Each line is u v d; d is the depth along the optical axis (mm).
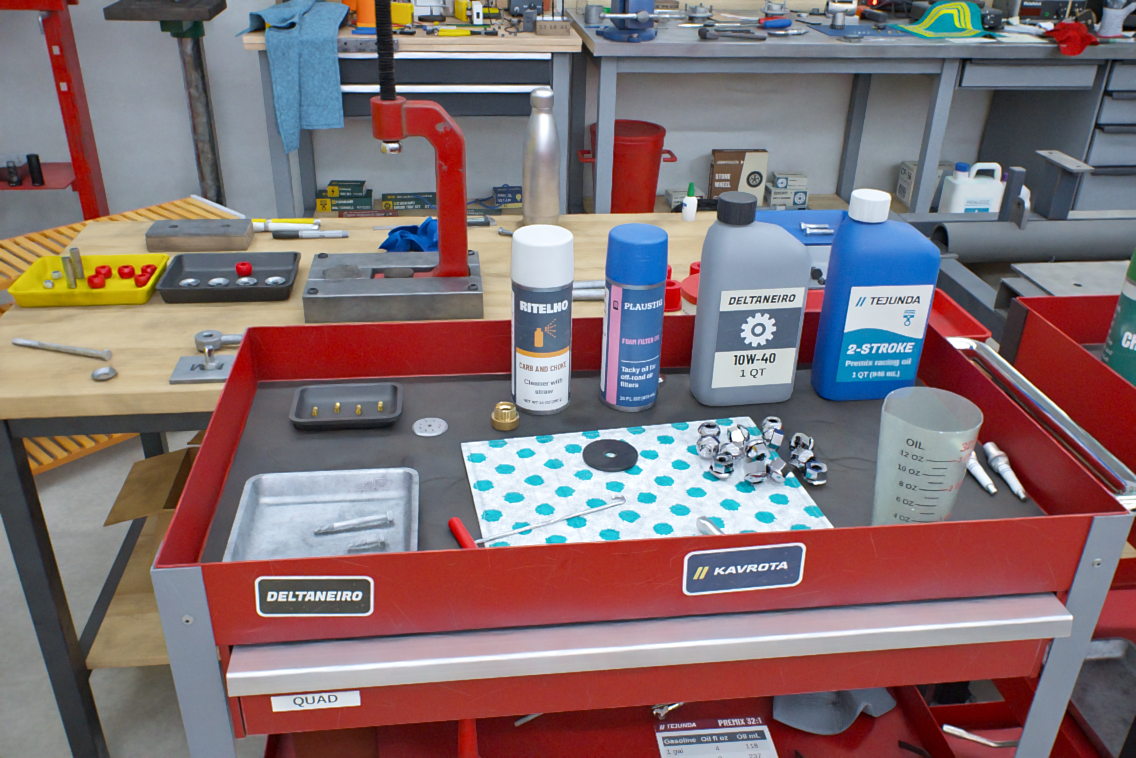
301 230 1840
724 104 3795
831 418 1088
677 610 814
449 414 1074
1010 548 828
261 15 2801
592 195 3899
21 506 1384
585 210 3773
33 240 2351
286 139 2887
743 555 794
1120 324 1090
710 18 3368
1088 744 1219
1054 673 904
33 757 1673
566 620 804
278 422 1050
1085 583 855
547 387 1061
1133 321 1075
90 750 1610
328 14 2902
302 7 2912
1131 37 3262
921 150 3276
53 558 1467
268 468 971
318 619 772
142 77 3490
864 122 3898
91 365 1353
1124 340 1089
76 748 1604
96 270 1605
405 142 3711
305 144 3604
